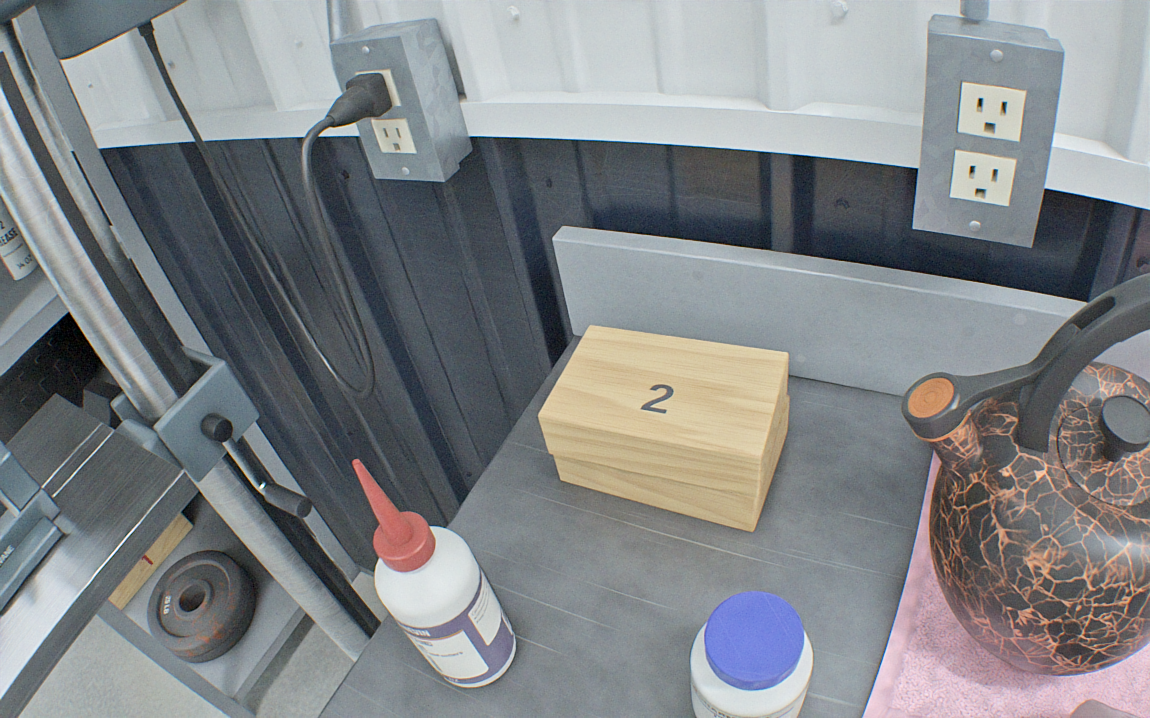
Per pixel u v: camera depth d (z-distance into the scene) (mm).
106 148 841
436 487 1041
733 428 391
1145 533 222
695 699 314
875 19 352
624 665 370
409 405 866
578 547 438
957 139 314
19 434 587
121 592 1392
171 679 1345
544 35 463
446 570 319
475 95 502
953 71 293
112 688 1333
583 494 470
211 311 1025
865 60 371
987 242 403
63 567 441
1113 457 258
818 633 358
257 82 628
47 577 435
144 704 1296
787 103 397
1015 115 288
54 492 510
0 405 1022
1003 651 275
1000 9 308
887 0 340
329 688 1295
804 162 428
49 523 464
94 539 460
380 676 389
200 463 613
